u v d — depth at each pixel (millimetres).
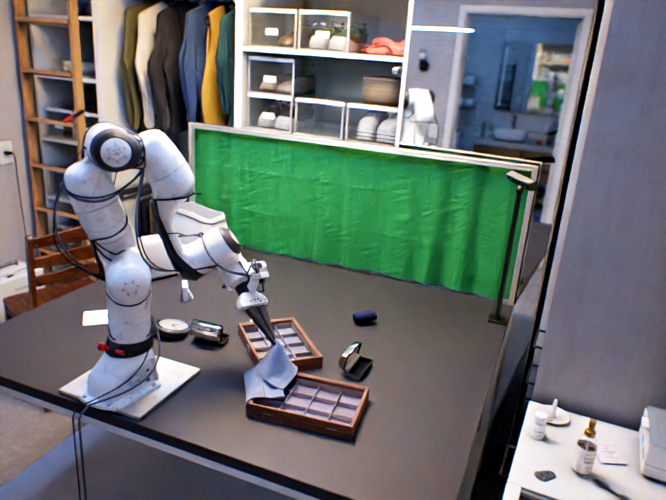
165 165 1460
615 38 1477
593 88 2059
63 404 1572
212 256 1600
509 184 2243
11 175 3271
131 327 1544
